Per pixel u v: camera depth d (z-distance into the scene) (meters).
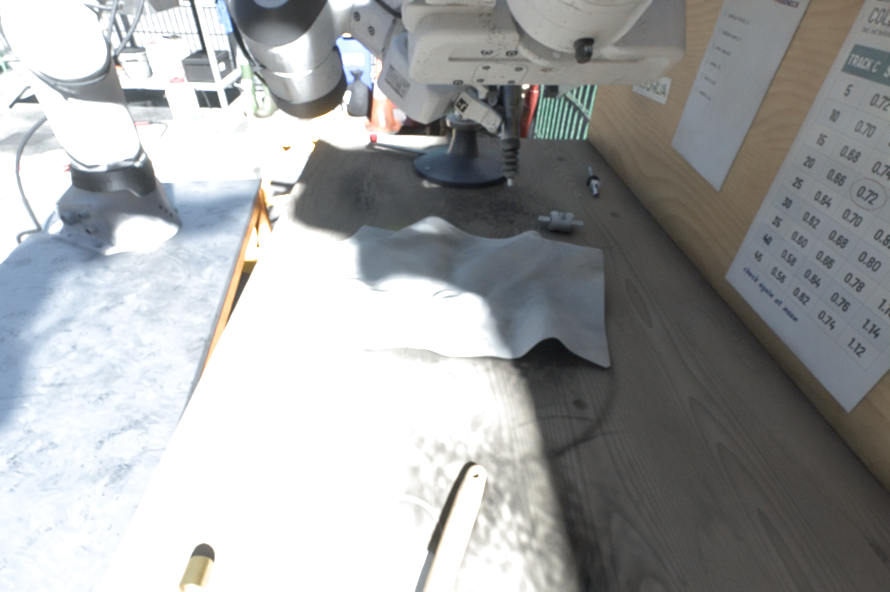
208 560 0.312
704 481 0.386
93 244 0.825
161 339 0.656
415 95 0.431
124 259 0.808
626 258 0.657
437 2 0.284
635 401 0.451
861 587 0.326
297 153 3.187
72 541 0.439
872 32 0.393
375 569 0.324
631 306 0.570
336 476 0.378
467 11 0.297
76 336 0.655
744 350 0.514
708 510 0.366
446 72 0.348
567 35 0.259
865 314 0.400
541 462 0.395
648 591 0.319
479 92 0.413
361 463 0.388
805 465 0.402
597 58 0.339
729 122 0.570
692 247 0.648
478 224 0.720
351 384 0.455
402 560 0.327
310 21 0.458
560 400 0.449
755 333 0.529
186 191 1.023
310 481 0.373
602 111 0.959
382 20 0.470
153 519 0.345
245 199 1.004
